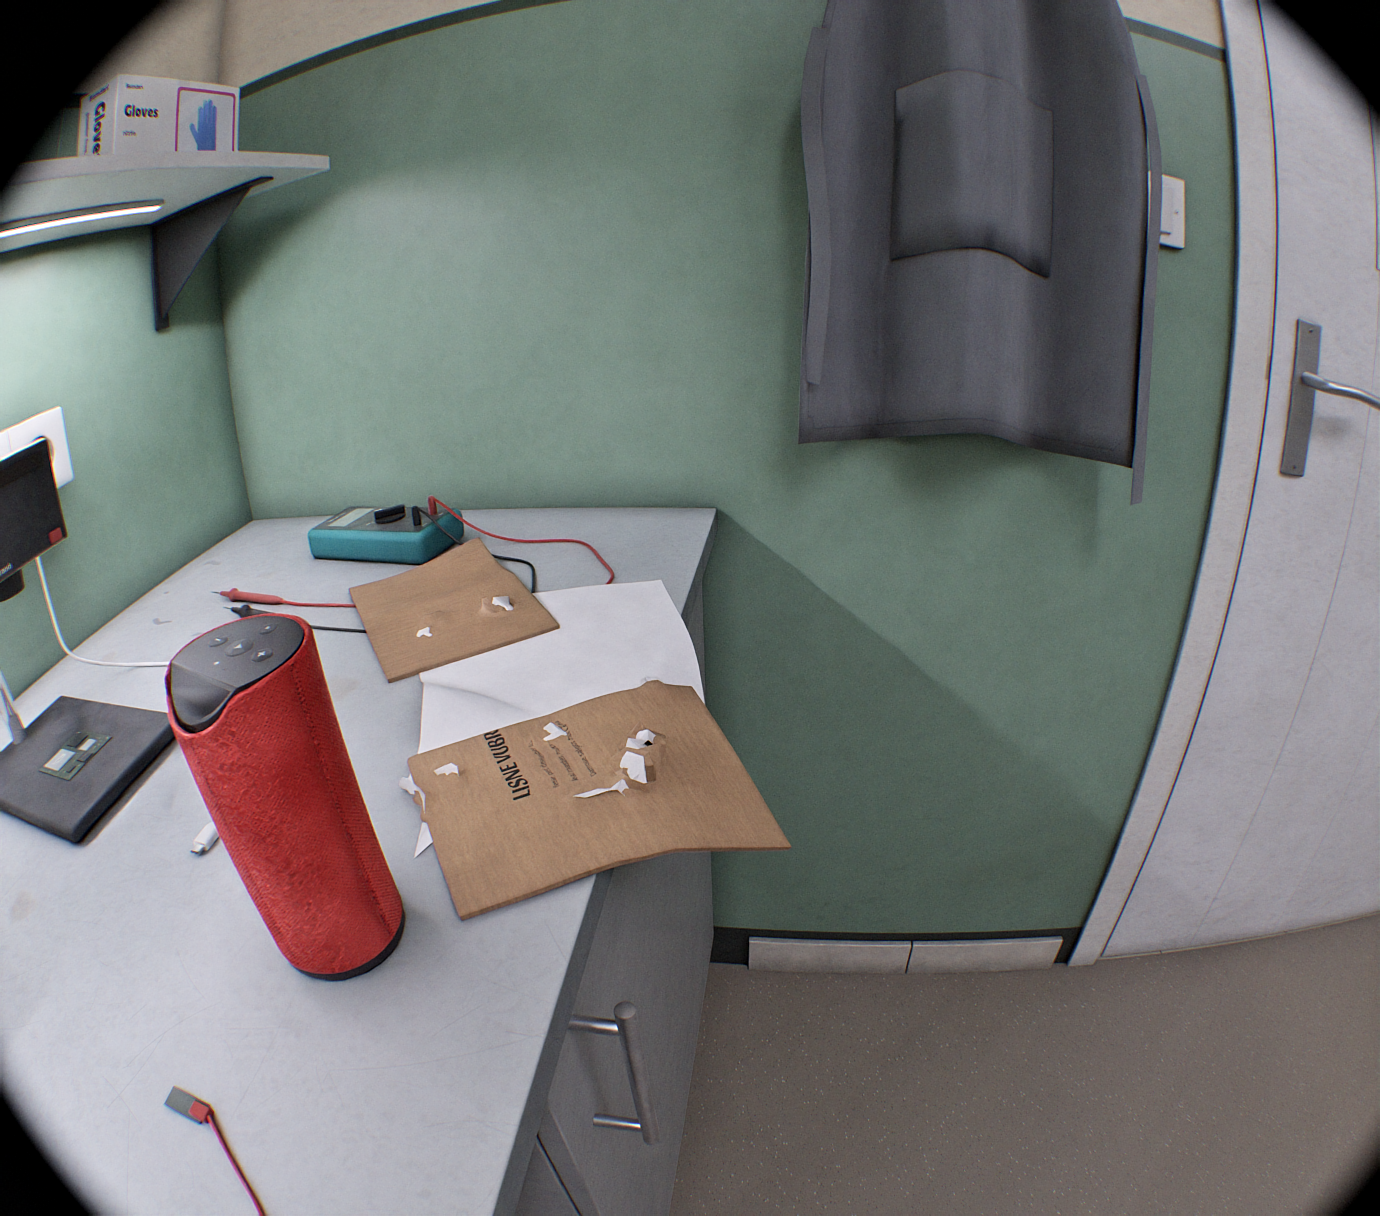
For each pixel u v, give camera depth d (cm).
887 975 121.8
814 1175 88.7
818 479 85.3
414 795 42.6
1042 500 82.9
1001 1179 84.0
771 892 116.2
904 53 58.1
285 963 31.0
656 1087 68.1
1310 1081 82.6
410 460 89.1
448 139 69.5
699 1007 104.4
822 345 69.2
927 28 54.1
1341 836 101.2
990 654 93.0
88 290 55.0
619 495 88.8
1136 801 99.9
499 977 31.8
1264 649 87.3
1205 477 78.1
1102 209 60.1
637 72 64.9
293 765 25.9
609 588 68.1
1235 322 67.7
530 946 33.6
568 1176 40.4
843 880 113.5
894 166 65.1
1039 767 100.2
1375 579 79.3
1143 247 59.4
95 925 30.5
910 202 65.1
